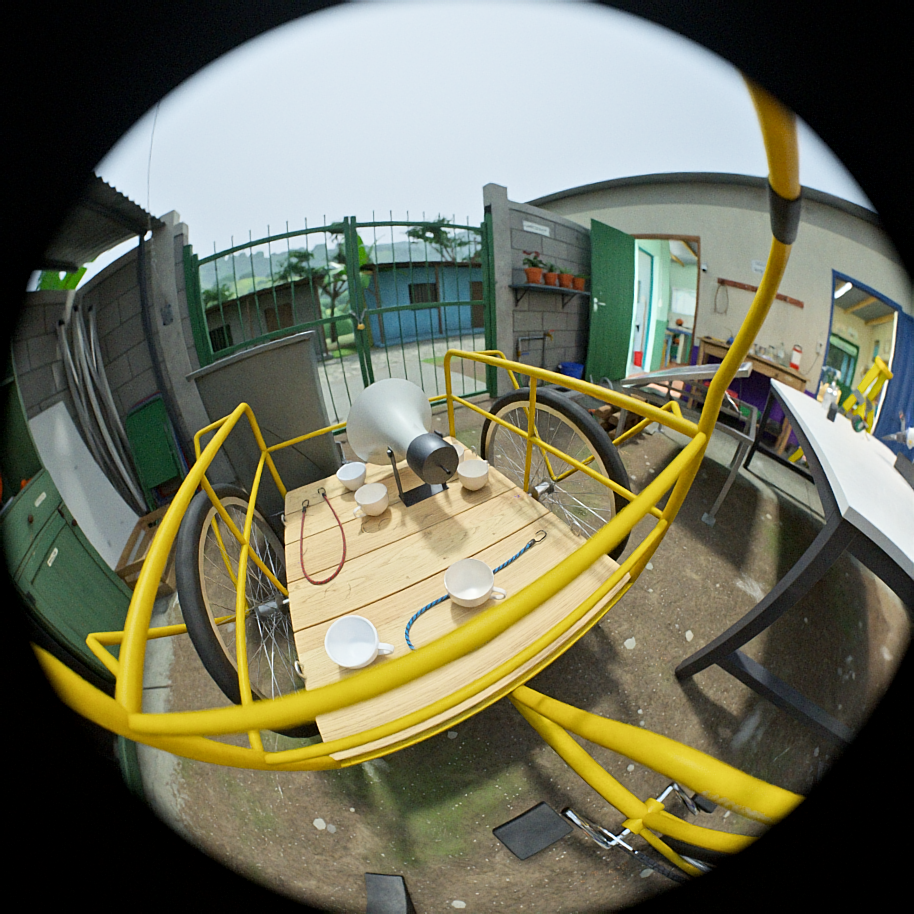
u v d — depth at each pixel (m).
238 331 5.445
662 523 0.391
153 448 0.918
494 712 0.513
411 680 0.102
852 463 0.174
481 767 0.370
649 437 1.783
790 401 0.549
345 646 0.384
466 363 4.089
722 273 1.500
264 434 0.783
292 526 0.678
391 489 0.824
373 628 0.383
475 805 0.268
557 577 0.147
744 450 0.771
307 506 0.748
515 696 0.333
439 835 0.179
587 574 0.524
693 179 1.041
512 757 0.391
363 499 0.733
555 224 1.956
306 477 0.950
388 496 0.722
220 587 0.780
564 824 0.107
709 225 1.299
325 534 0.656
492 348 2.303
